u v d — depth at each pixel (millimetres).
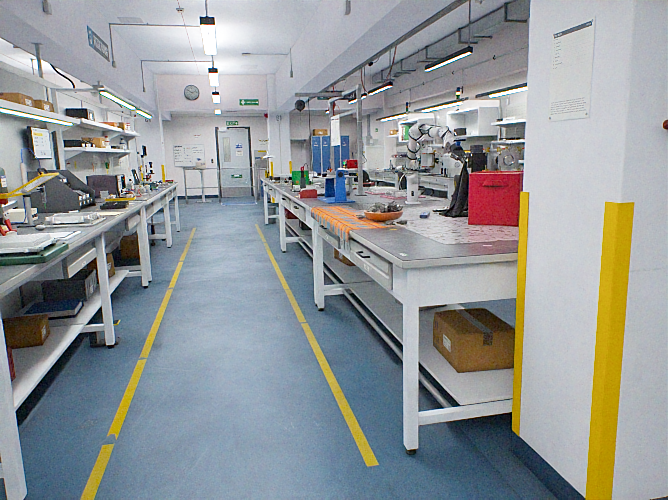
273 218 9568
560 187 1751
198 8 6549
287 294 4695
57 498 1952
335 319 3958
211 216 10931
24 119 4132
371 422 2438
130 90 8482
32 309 3559
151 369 3114
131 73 8691
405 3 3733
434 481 1992
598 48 1538
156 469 2116
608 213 1533
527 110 1911
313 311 4172
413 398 2119
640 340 1596
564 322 1776
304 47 7821
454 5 3837
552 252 1817
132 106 6553
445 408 2209
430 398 2658
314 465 2114
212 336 3655
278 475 2054
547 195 1825
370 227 2858
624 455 1660
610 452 1641
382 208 2986
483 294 2113
